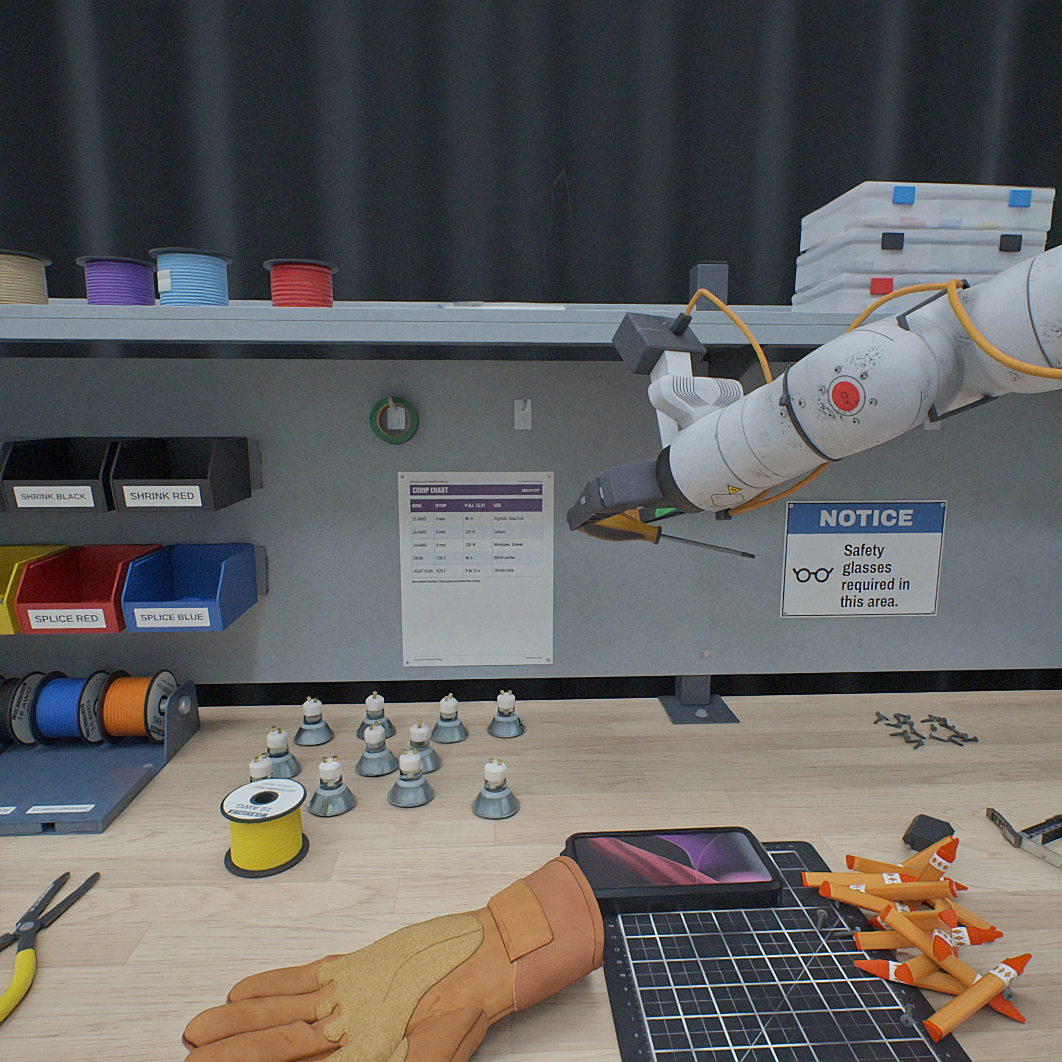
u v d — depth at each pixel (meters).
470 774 0.815
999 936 0.517
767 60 1.015
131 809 0.742
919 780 0.803
